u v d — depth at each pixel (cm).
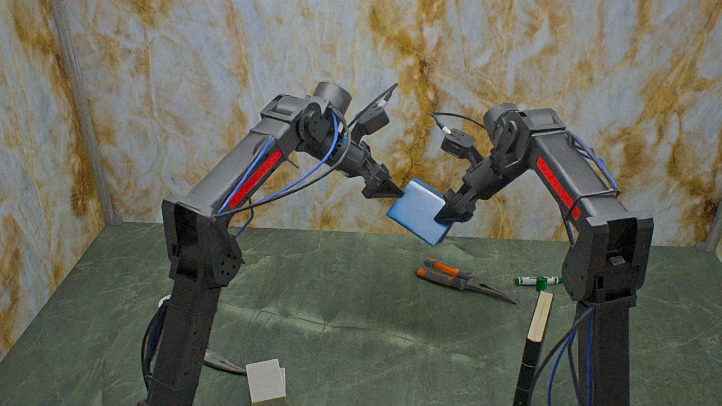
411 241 155.1
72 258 144.0
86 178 148.9
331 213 156.0
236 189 79.6
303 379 116.1
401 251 151.4
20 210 123.1
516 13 127.5
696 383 116.6
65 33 133.7
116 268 144.3
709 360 121.7
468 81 135.7
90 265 145.1
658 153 141.9
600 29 128.1
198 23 132.7
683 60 130.4
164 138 147.8
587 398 78.9
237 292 137.4
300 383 115.2
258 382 109.0
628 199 148.6
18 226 122.7
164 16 132.4
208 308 84.9
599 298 77.6
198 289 81.7
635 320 131.3
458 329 128.1
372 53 133.7
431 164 146.9
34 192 127.6
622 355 80.4
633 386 115.7
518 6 126.7
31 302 128.3
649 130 139.1
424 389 114.4
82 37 136.0
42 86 128.9
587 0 125.3
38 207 129.3
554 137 88.6
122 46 136.5
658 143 140.6
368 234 157.6
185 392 85.8
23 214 124.1
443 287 139.8
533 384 79.6
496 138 100.4
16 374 116.4
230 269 84.0
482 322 130.0
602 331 79.1
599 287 78.4
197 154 149.5
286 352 121.9
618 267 78.0
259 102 141.4
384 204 153.6
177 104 142.9
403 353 122.1
